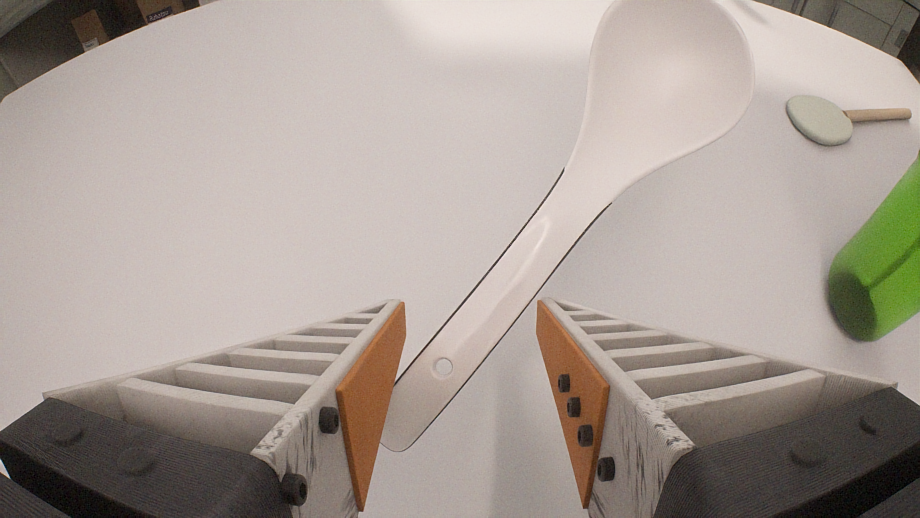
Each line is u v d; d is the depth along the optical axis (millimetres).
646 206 208
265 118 253
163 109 273
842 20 507
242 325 184
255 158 235
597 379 59
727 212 204
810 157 225
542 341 108
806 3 509
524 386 167
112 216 222
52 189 244
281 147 238
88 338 179
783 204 206
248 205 218
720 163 222
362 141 236
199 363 59
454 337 108
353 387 63
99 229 218
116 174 242
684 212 205
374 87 260
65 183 245
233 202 220
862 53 319
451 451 155
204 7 365
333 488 51
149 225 216
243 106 261
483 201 212
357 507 61
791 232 197
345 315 98
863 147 233
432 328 181
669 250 195
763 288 181
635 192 212
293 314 186
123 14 1045
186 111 267
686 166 220
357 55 280
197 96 275
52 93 336
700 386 55
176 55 315
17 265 208
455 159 226
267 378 57
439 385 106
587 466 60
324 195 218
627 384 53
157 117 268
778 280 183
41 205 236
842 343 161
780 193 210
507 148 229
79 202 232
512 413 162
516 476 149
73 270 203
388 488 148
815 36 320
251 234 208
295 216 213
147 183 233
